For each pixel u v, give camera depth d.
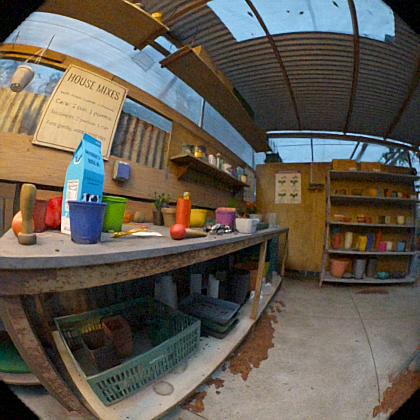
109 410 0.189
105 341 0.438
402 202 1.508
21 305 0.096
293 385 0.511
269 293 1.493
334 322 1.080
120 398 0.267
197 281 1.322
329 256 2.340
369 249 1.801
